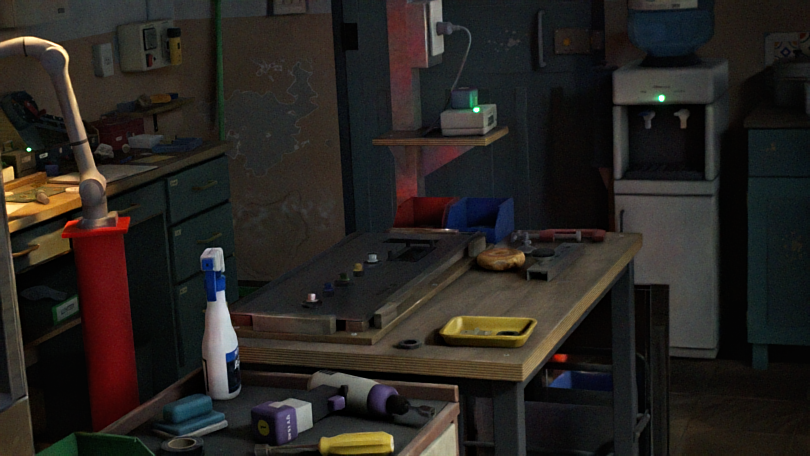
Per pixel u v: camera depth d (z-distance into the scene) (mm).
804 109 4457
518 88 5156
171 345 4649
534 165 5204
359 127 5444
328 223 5591
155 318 4650
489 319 2344
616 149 4627
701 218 4565
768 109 4550
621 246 2844
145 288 4639
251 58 5562
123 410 3945
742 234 4936
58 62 3748
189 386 2220
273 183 5650
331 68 5431
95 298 3867
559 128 5127
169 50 5406
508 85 5174
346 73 5423
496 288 2604
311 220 5619
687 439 4050
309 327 2358
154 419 2107
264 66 5546
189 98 5475
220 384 2157
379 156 5451
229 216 4916
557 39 5020
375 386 2031
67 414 4656
